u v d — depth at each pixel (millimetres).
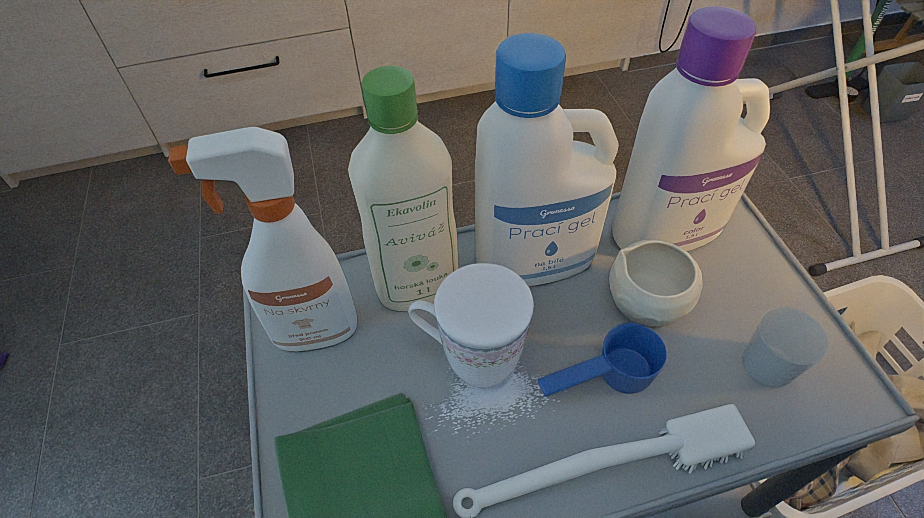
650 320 568
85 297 1621
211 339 1530
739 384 564
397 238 522
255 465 519
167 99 1796
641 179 574
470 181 1877
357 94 1972
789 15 2235
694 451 493
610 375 545
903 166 1885
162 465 1324
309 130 2049
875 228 1722
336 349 597
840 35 1515
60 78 1653
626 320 612
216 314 1578
